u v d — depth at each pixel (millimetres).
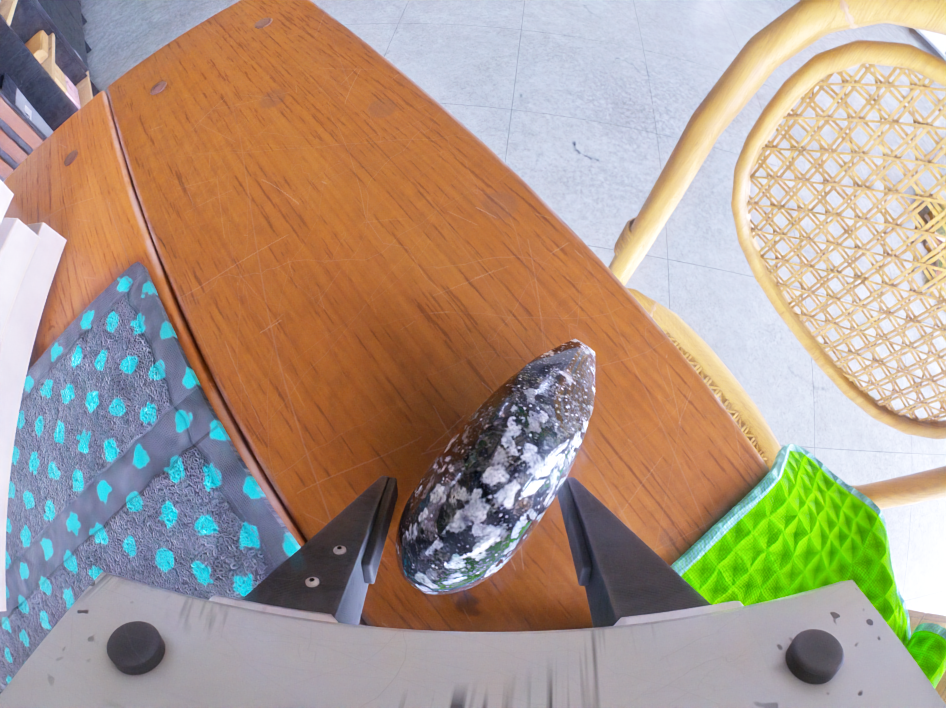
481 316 146
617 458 132
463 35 1218
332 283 151
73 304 153
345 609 69
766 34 202
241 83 185
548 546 126
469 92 1136
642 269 970
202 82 188
